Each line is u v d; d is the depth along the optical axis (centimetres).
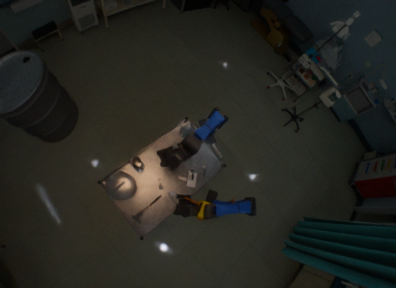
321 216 236.4
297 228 178.6
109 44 228.6
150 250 165.7
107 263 148.5
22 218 134.1
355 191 276.0
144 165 112.2
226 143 229.6
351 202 264.6
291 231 215.3
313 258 131.8
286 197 229.5
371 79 249.5
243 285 176.4
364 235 109.6
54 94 131.0
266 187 225.8
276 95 283.5
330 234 135.3
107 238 157.4
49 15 183.2
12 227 127.3
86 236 151.4
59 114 145.8
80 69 204.9
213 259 179.4
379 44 208.9
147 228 100.5
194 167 121.4
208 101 242.0
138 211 102.4
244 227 201.0
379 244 91.1
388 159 224.6
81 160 174.1
